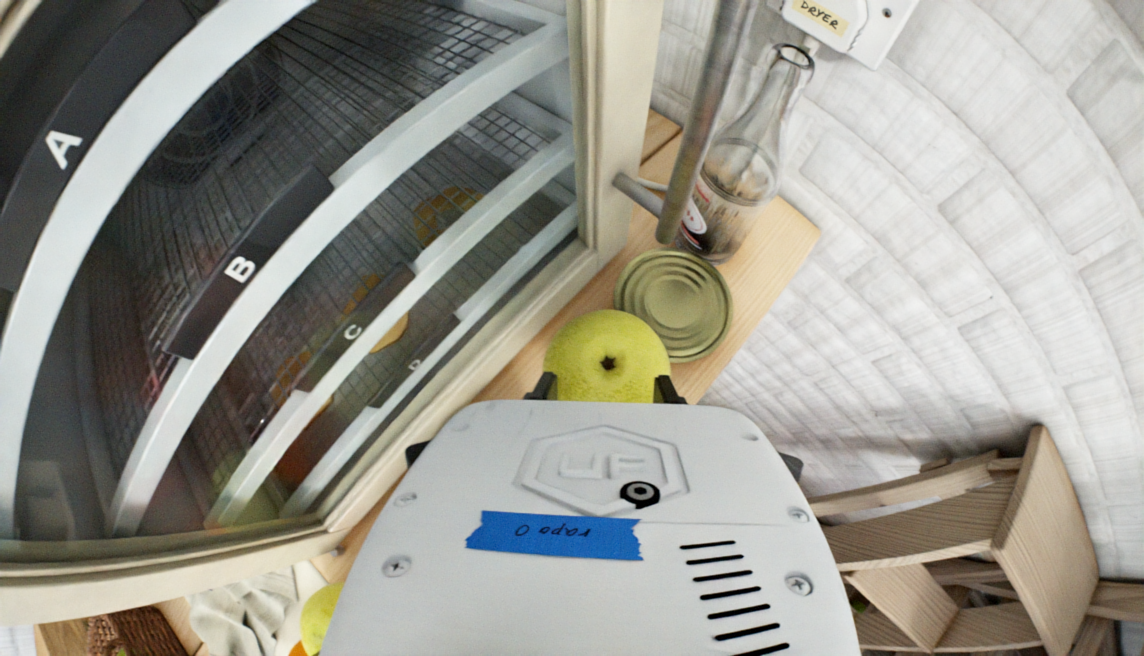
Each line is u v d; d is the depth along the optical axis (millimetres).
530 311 257
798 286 424
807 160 286
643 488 74
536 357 303
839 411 546
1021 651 242
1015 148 120
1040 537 167
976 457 299
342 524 232
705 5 226
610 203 221
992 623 260
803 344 506
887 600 367
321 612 191
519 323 255
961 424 321
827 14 132
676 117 362
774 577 50
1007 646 206
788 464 120
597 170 185
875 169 236
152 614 215
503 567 54
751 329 303
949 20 101
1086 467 154
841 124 232
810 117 250
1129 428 92
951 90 136
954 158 168
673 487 76
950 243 218
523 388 297
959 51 111
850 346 423
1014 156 124
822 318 432
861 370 431
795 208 339
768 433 865
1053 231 125
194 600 216
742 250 321
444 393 240
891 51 152
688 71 300
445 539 61
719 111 117
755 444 95
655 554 57
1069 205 101
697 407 119
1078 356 139
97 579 51
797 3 140
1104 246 86
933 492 364
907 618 354
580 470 83
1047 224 127
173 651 201
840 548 426
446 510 69
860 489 495
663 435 100
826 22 137
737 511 67
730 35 85
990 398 262
